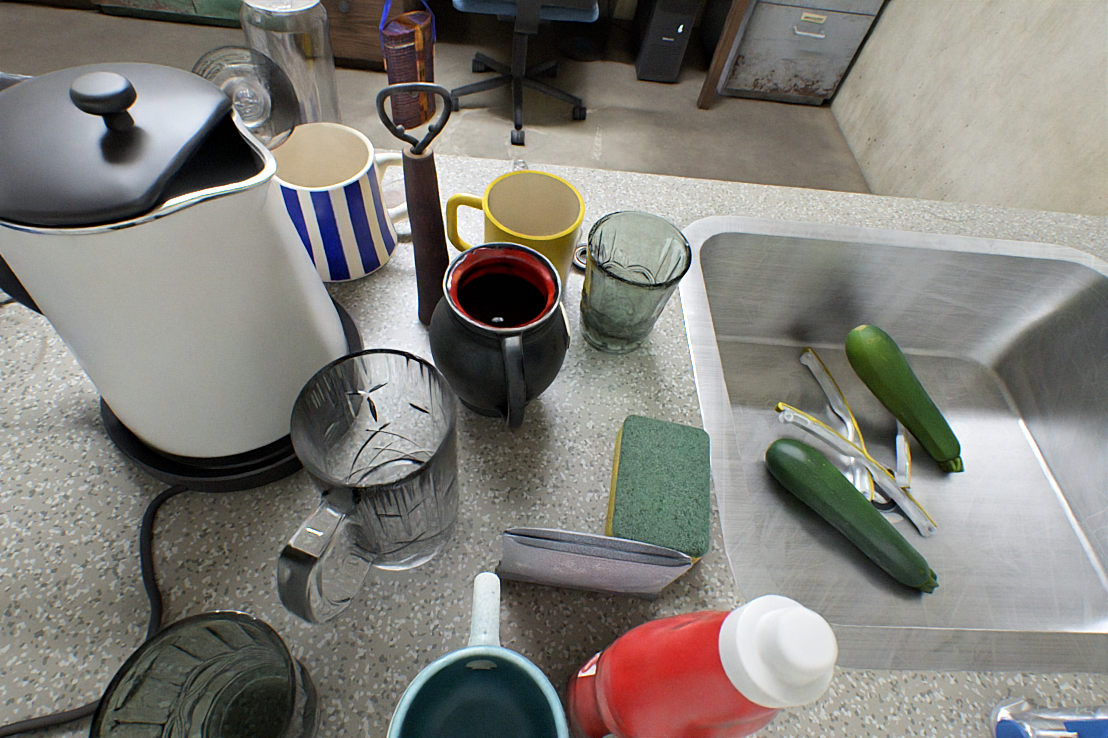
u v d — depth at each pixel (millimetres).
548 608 370
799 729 346
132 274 257
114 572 356
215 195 255
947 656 378
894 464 653
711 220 603
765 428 662
